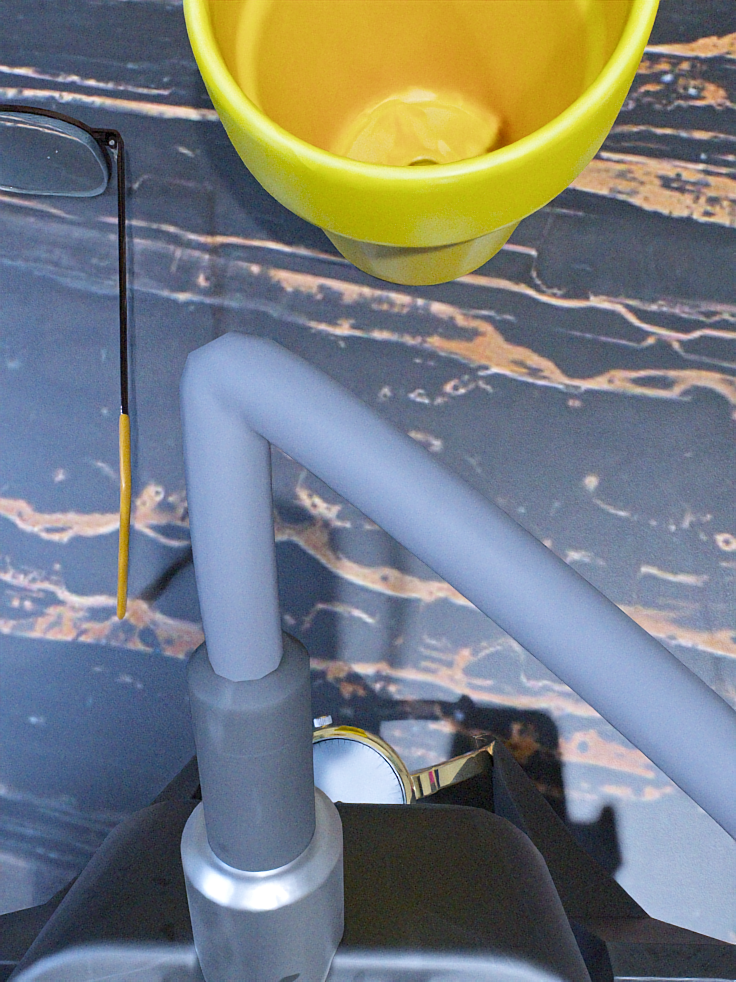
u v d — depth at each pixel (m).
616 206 0.266
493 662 0.245
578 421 0.255
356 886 0.068
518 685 0.243
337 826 0.058
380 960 0.059
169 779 0.246
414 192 0.171
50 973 0.060
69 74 0.288
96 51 0.289
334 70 0.248
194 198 0.277
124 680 0.252
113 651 0.254
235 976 0.056
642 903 0.231
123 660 0.253
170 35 0.288
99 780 0.247
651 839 0.234
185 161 0.279
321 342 0.265
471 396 0.259
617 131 0.270
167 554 0.257
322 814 0.058
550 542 0.249
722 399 0.253
